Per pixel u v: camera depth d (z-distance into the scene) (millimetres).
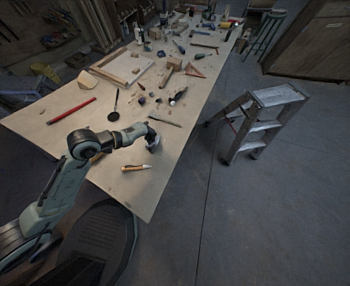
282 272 1015
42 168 1373
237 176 1366
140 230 1097
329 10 1682
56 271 672
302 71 2149
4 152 1464
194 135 1641
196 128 1703
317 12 1708
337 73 2069
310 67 2087
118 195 470
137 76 850
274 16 2103
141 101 698
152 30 1140
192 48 1113
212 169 1399
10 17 1720
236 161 1459
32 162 1406
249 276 990
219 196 1255
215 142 1591
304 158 1505
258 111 897
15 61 1822
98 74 848
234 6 4335
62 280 628
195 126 1722
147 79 865
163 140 604
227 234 1103
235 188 1300
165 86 829
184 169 1390
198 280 964
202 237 1084
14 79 959
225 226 1130
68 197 348
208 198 1242
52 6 2019
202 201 1226
